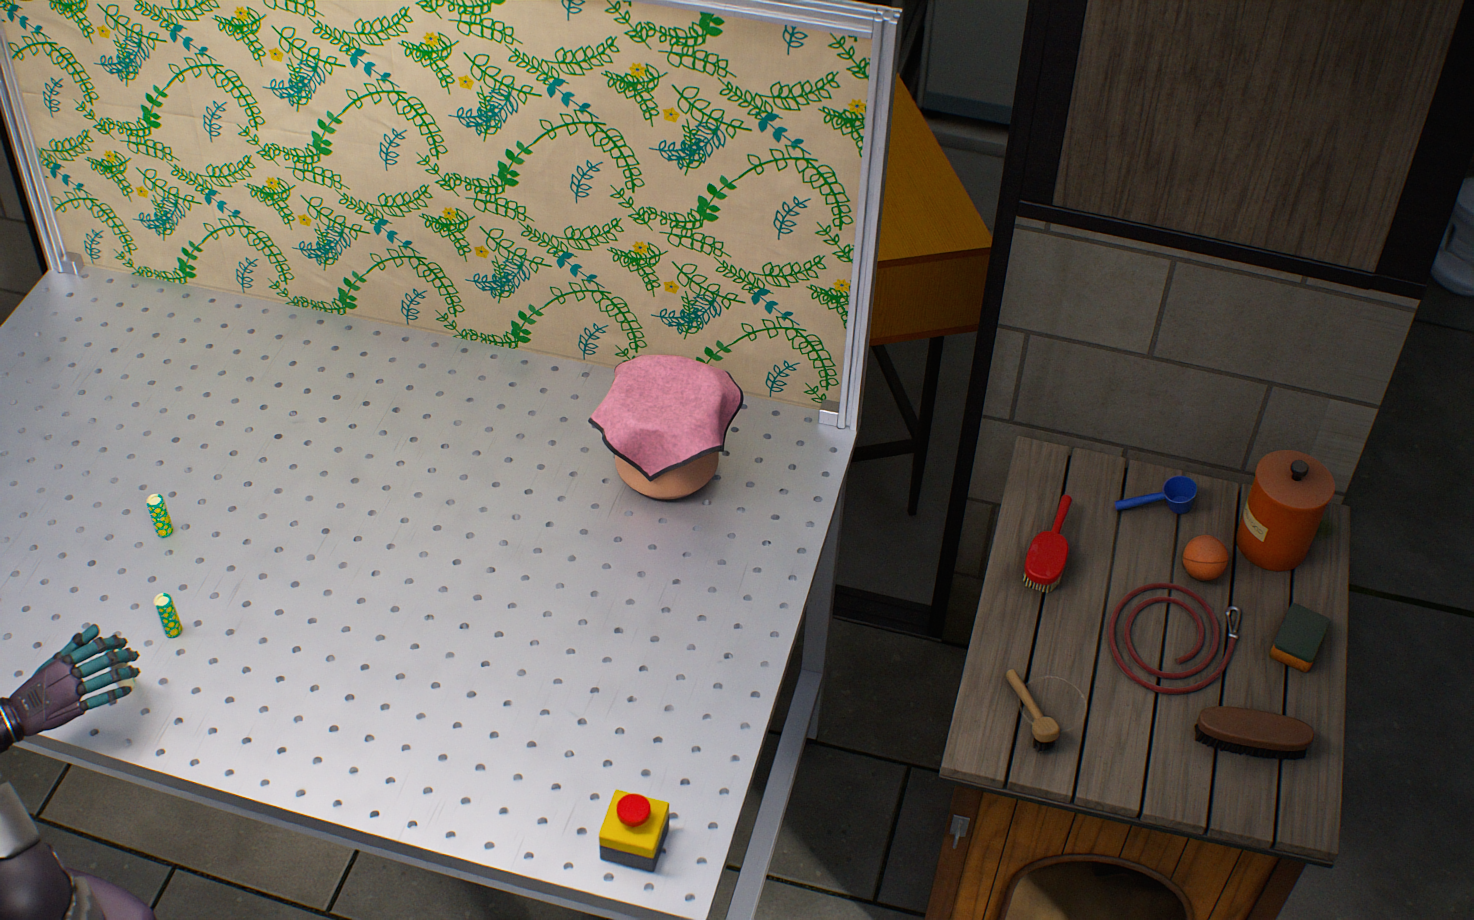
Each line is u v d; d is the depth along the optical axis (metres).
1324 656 2.381
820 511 2.358
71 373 2.529
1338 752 2.258
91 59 2.395
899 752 3.015
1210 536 2.456
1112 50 2.240
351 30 2.238
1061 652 2.381
